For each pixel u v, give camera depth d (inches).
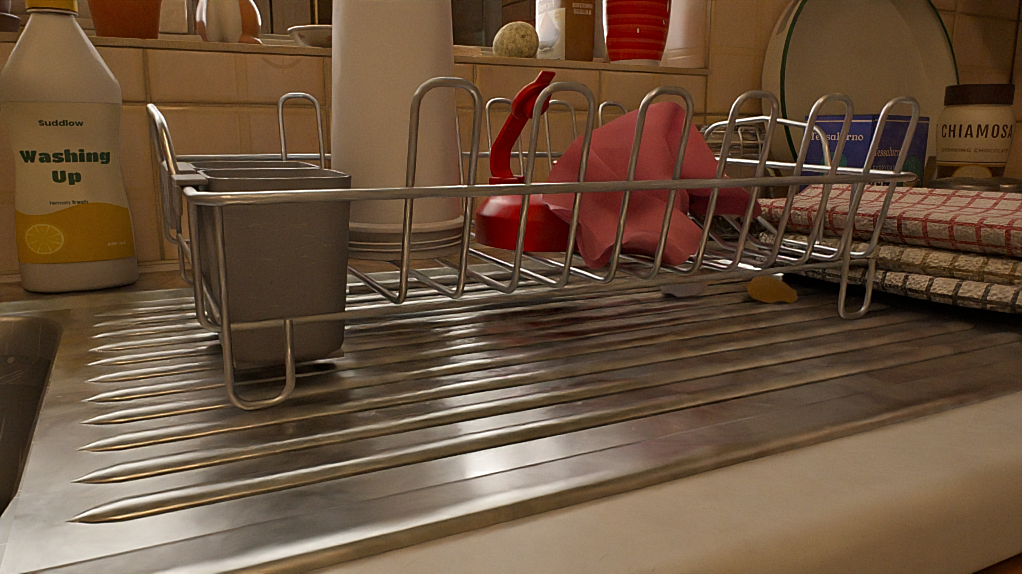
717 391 13.96
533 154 14.16
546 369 15.21
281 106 23.39
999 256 19.90
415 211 18.26
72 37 20.83
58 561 8.52
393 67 17.53
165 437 11.89
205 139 27.11
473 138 13.51
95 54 21.32
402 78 17.62
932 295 20.33
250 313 13.85
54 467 10.93
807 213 22.95
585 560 8.33
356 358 15.90
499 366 15.76
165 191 16.05
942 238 20.22
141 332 18.19
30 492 10.16
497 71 31.73
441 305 14.92
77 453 11.41
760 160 16.89
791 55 38.06
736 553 8.57
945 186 32.30
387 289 15.26
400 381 14.79
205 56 26.62
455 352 16.66
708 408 13.43
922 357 16.38
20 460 20.32
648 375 14.85
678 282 17.55
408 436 12.14
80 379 14.86
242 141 27.68
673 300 22.22
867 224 21.62
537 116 13.85
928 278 20.45
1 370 20.07
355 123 17.91
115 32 26.91
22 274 21.55
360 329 18.29
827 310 20.44
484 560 8.32
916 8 40.79
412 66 17.65
